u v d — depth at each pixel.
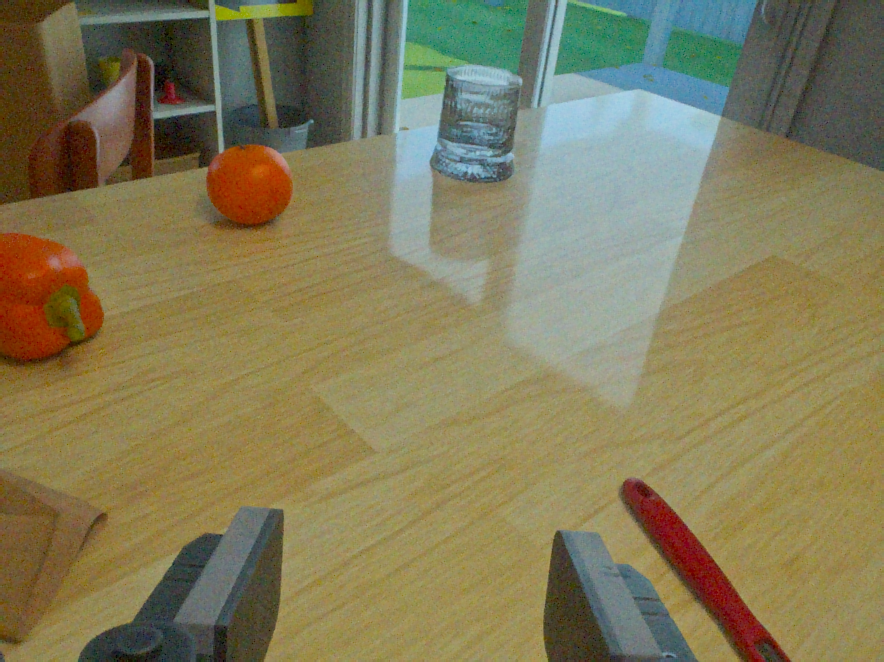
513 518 0.392
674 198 0.806
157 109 2.237
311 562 0.355
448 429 0.447
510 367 0.508
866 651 0.342
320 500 0.389
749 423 0.480
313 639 0.321
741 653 0.335
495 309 0.571
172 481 0.390
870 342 0.584
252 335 0.511
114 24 2.289
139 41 2.365
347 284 0.582
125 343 0.489
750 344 0.564
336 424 0.441
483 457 0.429
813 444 0.468
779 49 1.565
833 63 1.449
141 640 0.078
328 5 2.607
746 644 0.330
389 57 2.605
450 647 0.324
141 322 0.511
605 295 0.607
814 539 0.399
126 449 0.407
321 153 0.818
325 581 0.347
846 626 0.353
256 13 2.487
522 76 2.116
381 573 0.354
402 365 0.498
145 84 1.331
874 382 0.535
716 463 0.444
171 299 0.539
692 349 0.550
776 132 1.566
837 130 1.482
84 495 0.376
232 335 0.508
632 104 1.119
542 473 0.423
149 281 0.557
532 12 2.018
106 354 0.477
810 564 0.384
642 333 0.562
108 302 0.528
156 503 0.377
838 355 0.562
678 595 0.359
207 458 0.407
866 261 0.715
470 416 0.459
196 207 0.673
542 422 0.461
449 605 0.342
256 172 0.612
